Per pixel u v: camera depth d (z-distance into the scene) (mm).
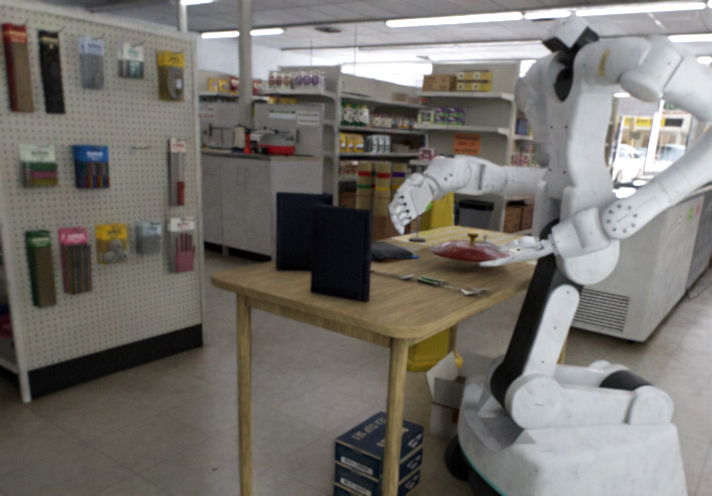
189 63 2598
